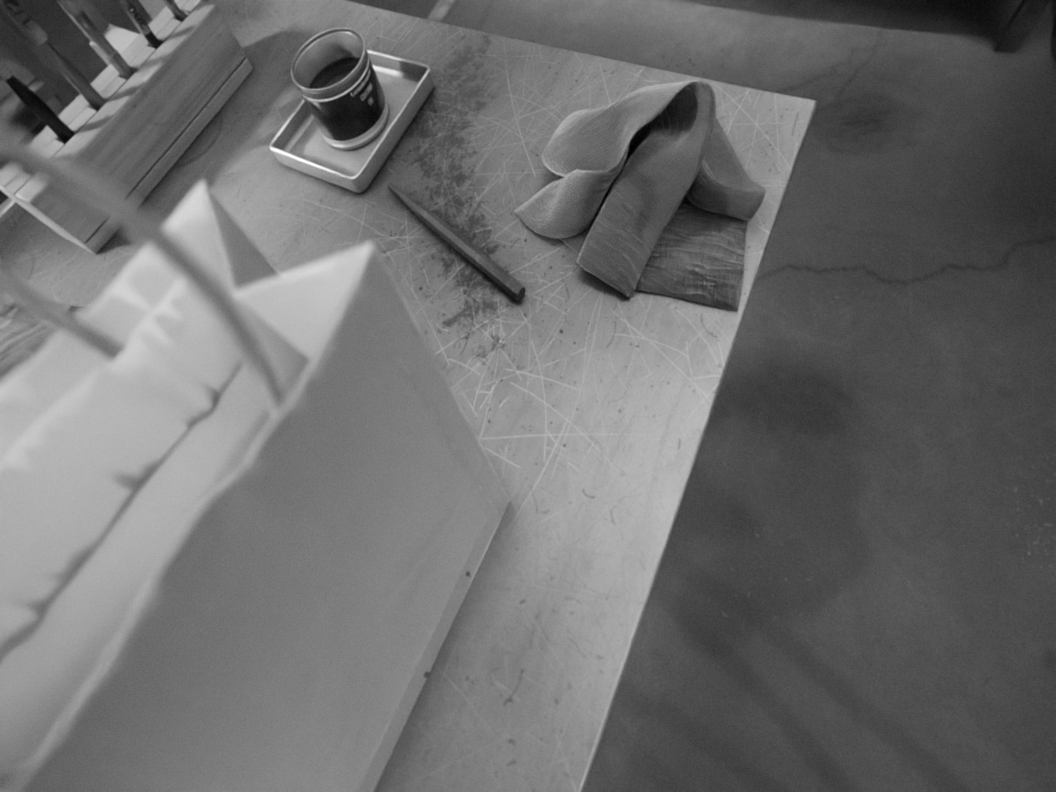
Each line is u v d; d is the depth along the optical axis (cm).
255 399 20.6
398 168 46.7
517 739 27.8
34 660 17.3
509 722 28.1
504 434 34.8
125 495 17.4
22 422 14.1
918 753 96.1
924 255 133.9
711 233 38.1
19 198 44.5
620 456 32.9
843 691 101.2
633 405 34.0
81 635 18.3
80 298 47.0
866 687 100.9
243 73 55.6
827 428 121.1
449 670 29.7
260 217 47.3
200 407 18.1
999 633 101.1
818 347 129.2
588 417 34.3
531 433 34.5
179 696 12.3
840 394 123.7
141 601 10.4
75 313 45.9
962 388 119.6
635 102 35.4
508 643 29.7
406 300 40.7
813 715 100.5
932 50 159.2
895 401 120.9
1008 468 111.7
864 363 125.6
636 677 108.0
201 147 52.8
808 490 116.5
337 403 13.4
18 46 195.7
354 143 47.7
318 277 13.7
